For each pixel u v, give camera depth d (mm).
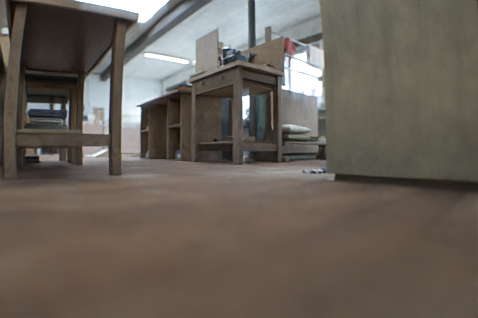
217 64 3572
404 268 260
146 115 4073
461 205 532
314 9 5418
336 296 218
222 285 249
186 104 3101
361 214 517
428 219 442
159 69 9978
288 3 5233
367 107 970
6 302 180
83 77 2224
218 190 872
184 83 10243
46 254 293
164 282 252
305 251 334
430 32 770
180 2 5149
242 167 2026
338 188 888
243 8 5507
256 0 5159
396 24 859
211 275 271
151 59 8780
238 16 5887
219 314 199
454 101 731
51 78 2309
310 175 1361
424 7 774
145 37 6512
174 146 3380
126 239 374
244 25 6365
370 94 958
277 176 1328
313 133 4039
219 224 469
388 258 290
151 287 240
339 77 1056
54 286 221
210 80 2702
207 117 3278
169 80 11197
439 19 741
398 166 884
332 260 300
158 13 5627
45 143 1142
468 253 272
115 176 1297
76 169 1730
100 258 299
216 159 3368
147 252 328
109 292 224
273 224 466
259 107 3838
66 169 1718
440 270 242
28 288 209
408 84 846
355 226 435
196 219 504
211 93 2930
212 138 3327
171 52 8197
